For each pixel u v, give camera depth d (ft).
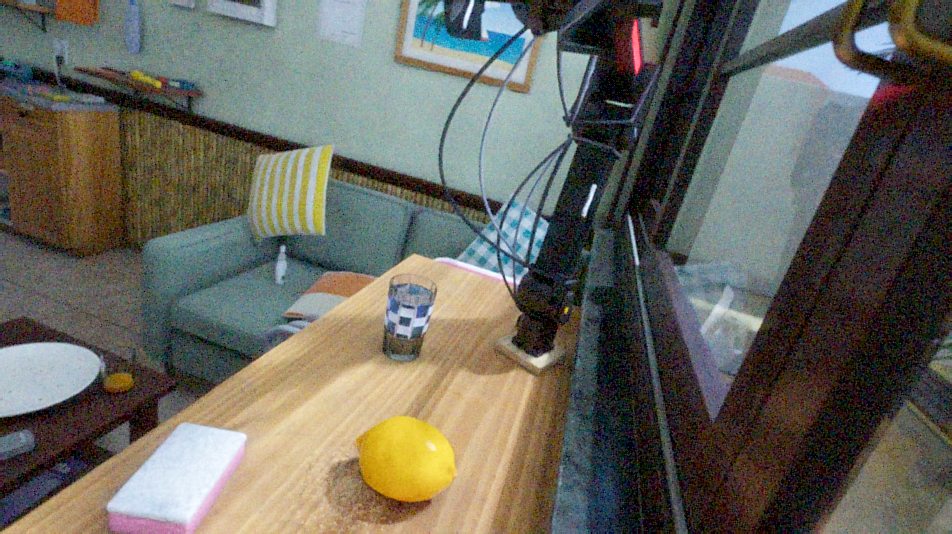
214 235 5.594
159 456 1.318
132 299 7.309
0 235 8.186
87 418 3.328
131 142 8.157
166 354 5.400
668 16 5.556
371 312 2.545
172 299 5.213
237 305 5.223
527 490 1.634
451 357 2.311
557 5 1.101
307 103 7.090
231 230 5.844
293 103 7.152
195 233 5.443
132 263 8.320
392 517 1.417
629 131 2.072
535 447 1.847
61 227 7.709
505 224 5.574
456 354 2.347
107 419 3.359
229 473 1.388
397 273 3.107
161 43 7.478
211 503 1.302
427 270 3.271
